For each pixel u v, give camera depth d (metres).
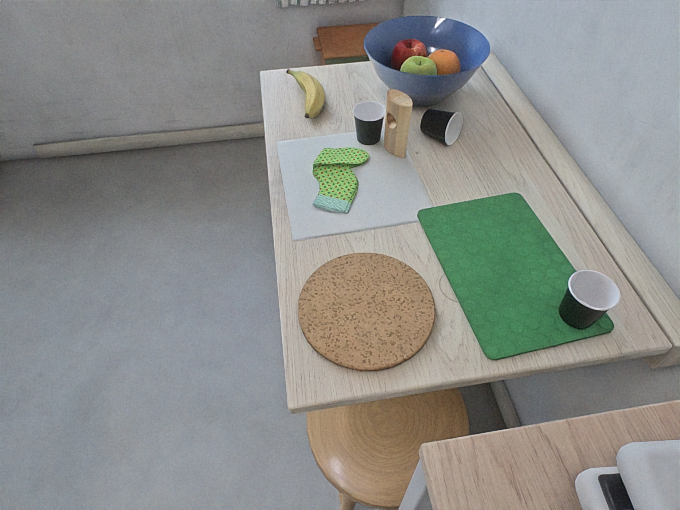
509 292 0.648
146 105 1.928
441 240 0.710
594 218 0.745
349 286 0.650
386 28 0.974
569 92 0.831
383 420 0.836
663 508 0.271
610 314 0.629
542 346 0.593
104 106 1.902
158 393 1.337
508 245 0.703
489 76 1.028
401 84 0.874
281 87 1.004
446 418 0.838
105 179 1.936
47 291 1.570
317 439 0.815
